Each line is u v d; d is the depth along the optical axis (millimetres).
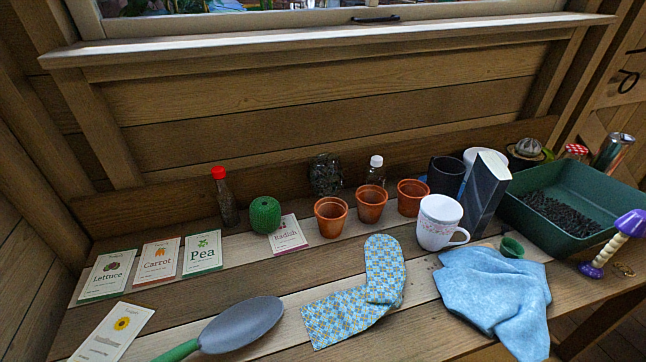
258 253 655
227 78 635
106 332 511
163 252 655
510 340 487
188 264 627
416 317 533
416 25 623
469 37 704
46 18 457
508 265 582
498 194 604
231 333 508
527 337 490
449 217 583
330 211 709
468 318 511
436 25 621
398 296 541
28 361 527
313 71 684
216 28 580
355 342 498
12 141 527
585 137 1146
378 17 631
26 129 535
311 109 739
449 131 931
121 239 692
